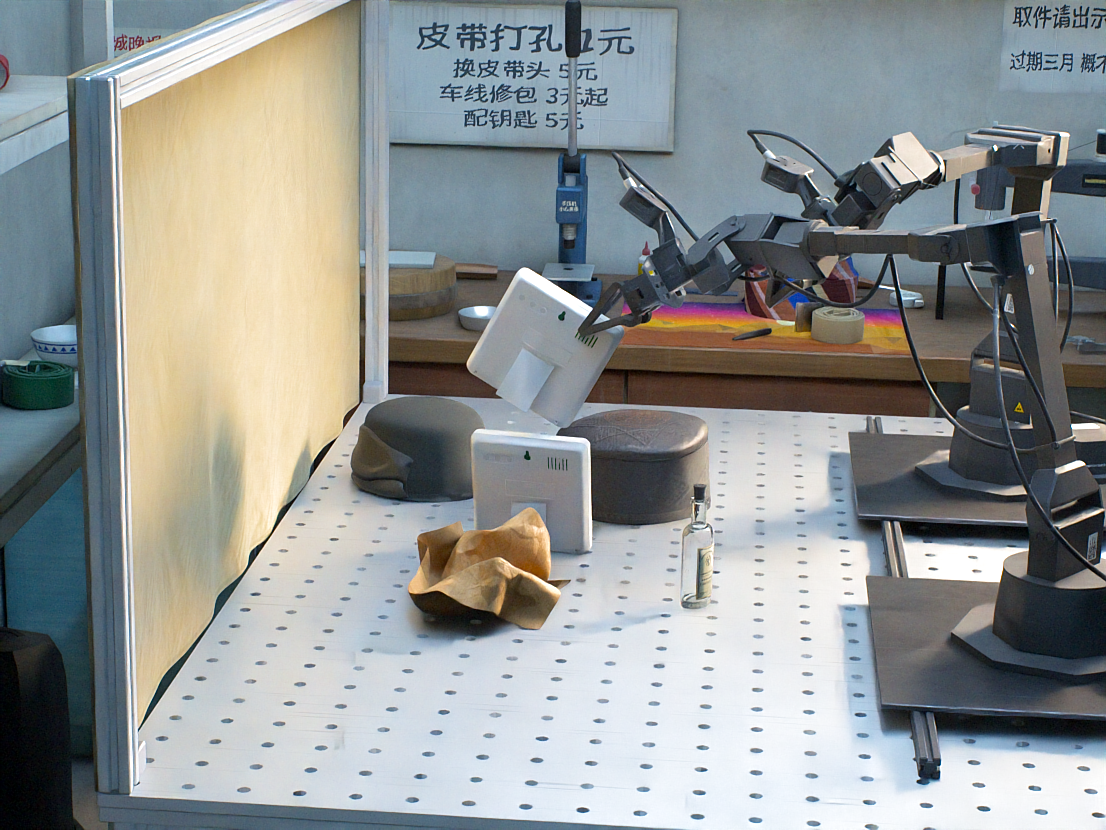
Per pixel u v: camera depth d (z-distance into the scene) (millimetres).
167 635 2312
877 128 3947
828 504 2916
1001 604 2352
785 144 3966
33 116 2423
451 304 3710
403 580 2601
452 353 3538
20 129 2379
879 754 2154
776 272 2555
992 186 3656
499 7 3925
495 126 3978
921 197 3972
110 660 2007
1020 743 2191
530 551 2528
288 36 2743
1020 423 2900
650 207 2567
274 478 2780
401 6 3937
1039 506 2192
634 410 2916
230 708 2229
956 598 2502
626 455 2789
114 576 1979
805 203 2653
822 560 2700
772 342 3546
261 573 2614
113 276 1910
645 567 2663
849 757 2145
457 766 2107
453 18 3935
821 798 2056
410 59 3959
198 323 2355
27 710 2724
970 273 4000
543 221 4033
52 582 3721
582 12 3917
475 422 2926
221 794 2038
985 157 2736
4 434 2597
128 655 2004
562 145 3979
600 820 2002
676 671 2348
